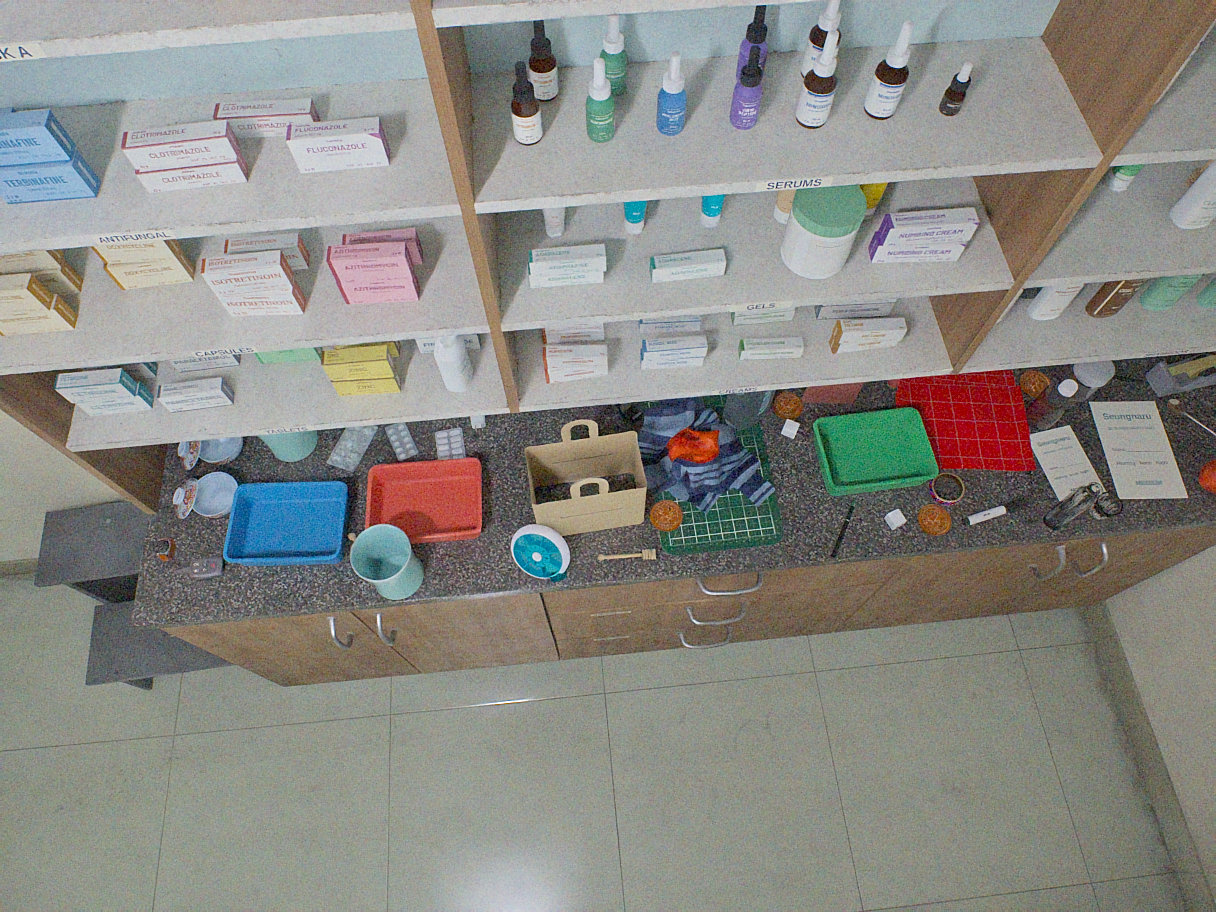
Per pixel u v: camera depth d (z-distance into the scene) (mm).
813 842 2091
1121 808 2120
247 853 2086
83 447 1325
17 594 2396
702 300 1148
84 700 2259
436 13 705
